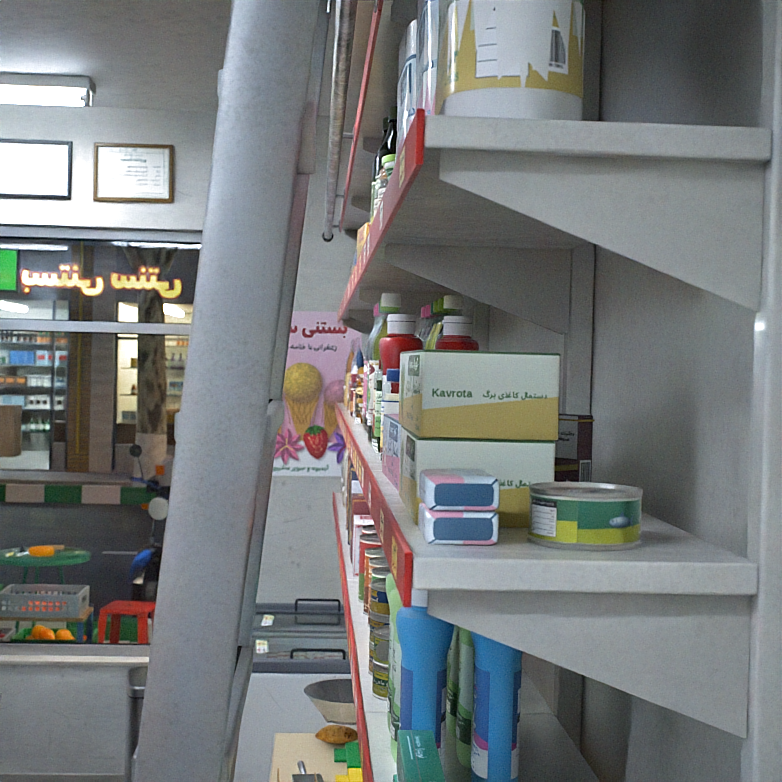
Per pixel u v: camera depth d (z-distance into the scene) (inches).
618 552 35.35
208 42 162.35
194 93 193.64
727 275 34.26
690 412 44.79
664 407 48.15
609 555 34.73
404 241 58.52
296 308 208.67
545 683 70.92
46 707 207.25
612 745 54.97
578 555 34.57
